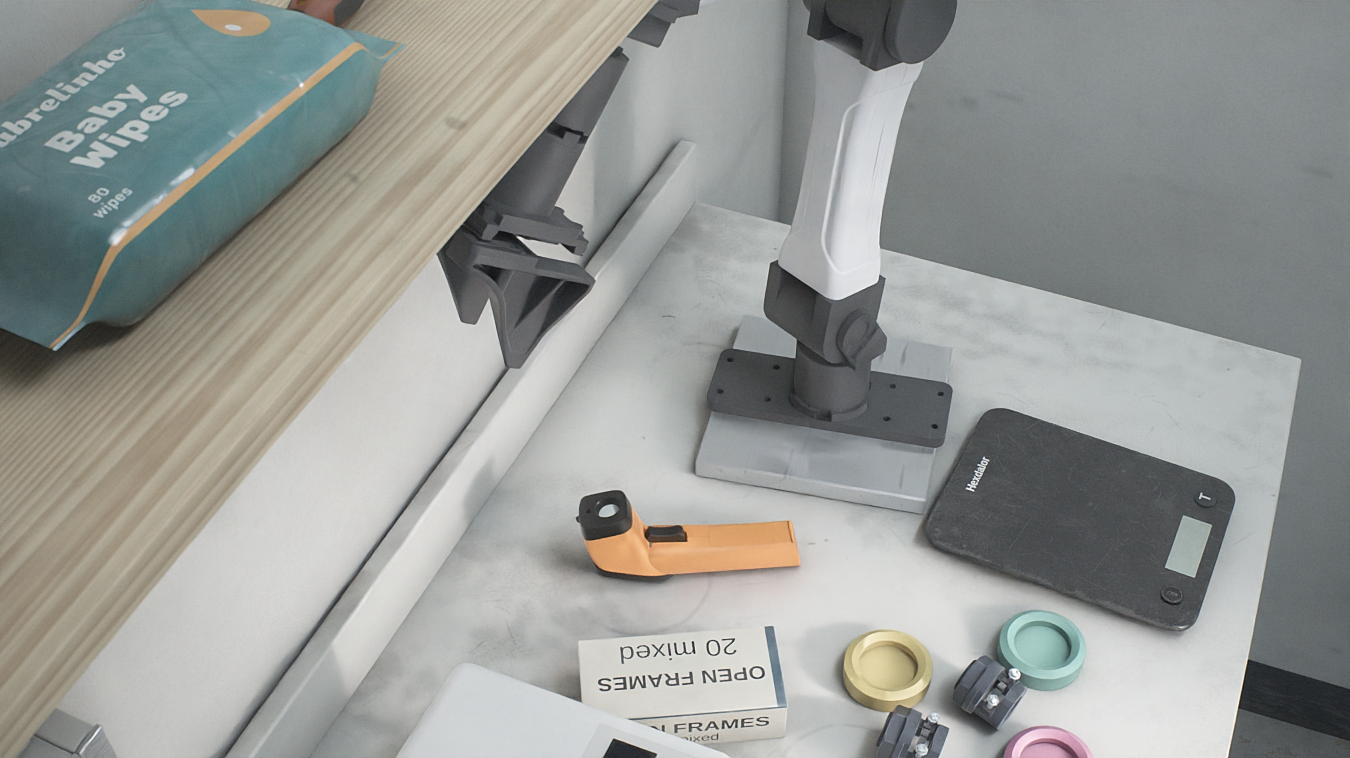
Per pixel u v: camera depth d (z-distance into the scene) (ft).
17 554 1.537
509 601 3.830
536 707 3.185
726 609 3.813
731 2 5.073
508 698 3.201
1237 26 5.017
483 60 2.236
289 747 3.368
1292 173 5.275
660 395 4.379
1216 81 5.177
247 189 1.865
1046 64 5.407
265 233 1.933
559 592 3.852
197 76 1.892
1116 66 5.299
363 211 1.966
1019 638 3.701
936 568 3.907
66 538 1.554
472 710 3.178
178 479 1.618
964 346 4.531
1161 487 4.028
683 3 2.884
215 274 1.873
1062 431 4.185
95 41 1.976
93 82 1.887
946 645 3.726
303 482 3.280
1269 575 6.499
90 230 1.682
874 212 3.779
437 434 3.850
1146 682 3.635
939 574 3.892
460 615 3.797
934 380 4.335
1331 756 6.851
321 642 3.447
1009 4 5.316
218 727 3.195
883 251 4.862
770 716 3.466
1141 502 3.989
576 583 3.874
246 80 1.890
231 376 1.737
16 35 2.135
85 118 1.824
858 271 3.823
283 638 3.370
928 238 6.107
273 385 1.726
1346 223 5.307
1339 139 5.118
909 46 3.391
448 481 3.820
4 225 1.720
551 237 2.969
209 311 1.821
